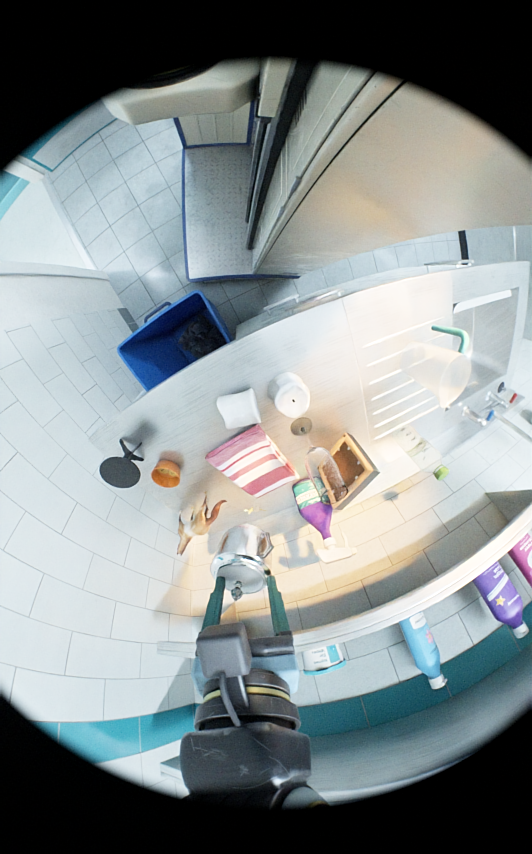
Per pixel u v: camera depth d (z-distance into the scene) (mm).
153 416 408
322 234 291
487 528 356
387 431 564
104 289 718
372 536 523
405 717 131
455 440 584
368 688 222
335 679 266
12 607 109
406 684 195
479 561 204
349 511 618
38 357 342
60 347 427
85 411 491
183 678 309
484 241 608
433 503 499
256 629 431
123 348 603
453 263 354
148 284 844
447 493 495
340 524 598
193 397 402
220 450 474
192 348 1061
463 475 501
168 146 362
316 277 987
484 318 509
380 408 506
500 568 216
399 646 274
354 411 496
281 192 195
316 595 459
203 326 987
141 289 849
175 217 654
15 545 176
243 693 56
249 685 69
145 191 511
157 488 541
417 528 474
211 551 679
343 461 508
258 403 438
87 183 351
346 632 228
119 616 304
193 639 440
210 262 746
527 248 370
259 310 1066
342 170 99
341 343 385
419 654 194
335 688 248
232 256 747
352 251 373
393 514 541
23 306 285
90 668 157
